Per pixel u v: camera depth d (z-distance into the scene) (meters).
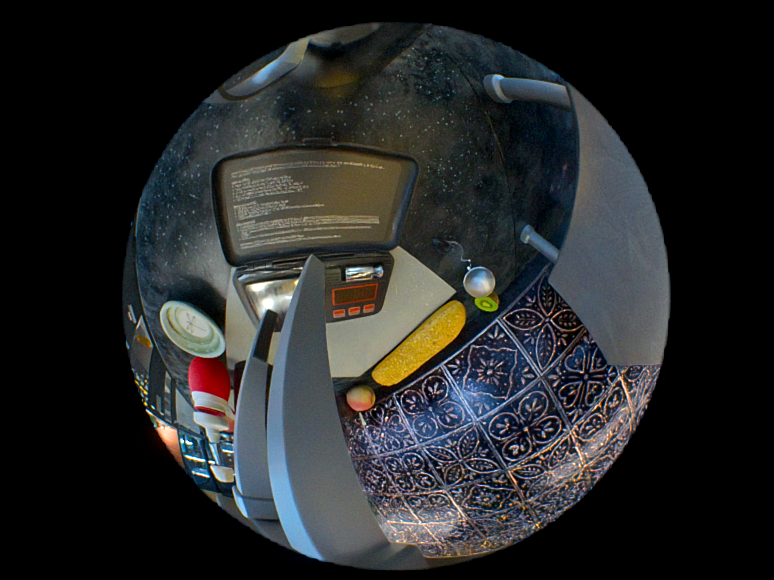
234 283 0.097
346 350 0.267
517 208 0.198
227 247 0.082
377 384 0.513
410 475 0.360
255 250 0.100
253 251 0.099
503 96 0.051
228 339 0.136
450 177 0.129
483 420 0.336
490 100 0.065
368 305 0.195
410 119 0.078
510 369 0.346
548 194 0.203
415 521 0.222
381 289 0.186
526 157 0.129
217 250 0.079
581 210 0.075
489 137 0.102
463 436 0.342
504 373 0.353
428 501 0.268
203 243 0.067
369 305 0.196
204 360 0.109
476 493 0.216
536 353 0.314
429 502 0.264
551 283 0.224
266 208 0.085
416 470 0.359
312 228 0.114
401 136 0.088
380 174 0.106
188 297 0.076
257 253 0.102
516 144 0.111
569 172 0.173
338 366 0.299
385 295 0.196
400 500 0.315
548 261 0.347
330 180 0.095
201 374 0.093
